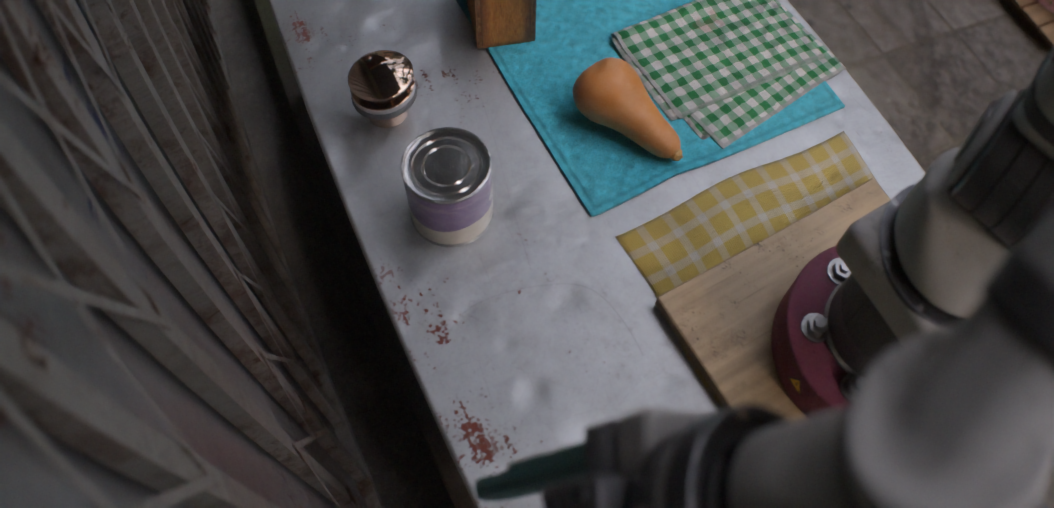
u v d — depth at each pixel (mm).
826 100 808
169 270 564
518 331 682
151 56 753
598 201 739
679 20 842
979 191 396
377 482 1470
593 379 664
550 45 826
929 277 464
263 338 949
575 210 738
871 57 1858
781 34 843
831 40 1876
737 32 841
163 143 731
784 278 694
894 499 173
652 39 828
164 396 461
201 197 832
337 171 751
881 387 195
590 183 748
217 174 949
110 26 579
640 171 756
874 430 188
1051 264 163
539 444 637
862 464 183
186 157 766
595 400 656
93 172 438
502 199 741
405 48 824
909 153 786
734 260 700
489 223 725
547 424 645
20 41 330
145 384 432
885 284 496
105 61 508
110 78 499
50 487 251
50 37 448
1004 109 383
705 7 852
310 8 852
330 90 796
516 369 666
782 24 851
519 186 748
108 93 517
